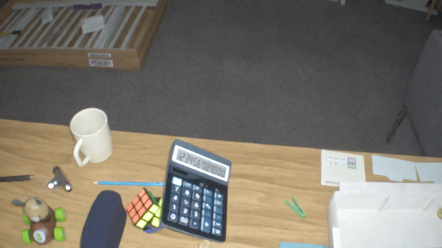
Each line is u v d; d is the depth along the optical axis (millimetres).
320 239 670
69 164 773
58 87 2065
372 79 2211
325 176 774
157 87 2078
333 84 2153
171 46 2364
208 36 2457
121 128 1853
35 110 1925
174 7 2738
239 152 816
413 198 676
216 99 2022
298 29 2573
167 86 2086
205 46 2372
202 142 833
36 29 2496
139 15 2471
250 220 699
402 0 2990
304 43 2447
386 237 664
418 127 1452
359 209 710
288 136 1851
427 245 645
